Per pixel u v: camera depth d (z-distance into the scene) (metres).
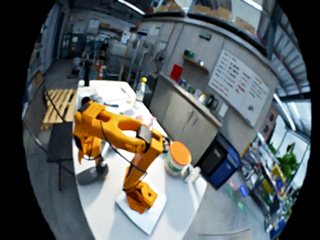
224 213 0.996
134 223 0.198
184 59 2.005
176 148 0.436
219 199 1.221
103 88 0.664
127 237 0.152
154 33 2.563
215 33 1.407
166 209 0.284
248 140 1.239
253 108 1.132
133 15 4.115
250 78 1.103
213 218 0.904
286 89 1.099
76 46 2.228
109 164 0.304
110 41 2.279
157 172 0.400
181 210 0.301
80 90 0.478
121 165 0.334
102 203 0.188
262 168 1.501
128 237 0.153
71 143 0.423
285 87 1.118
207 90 1.746
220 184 1.368
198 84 1.863
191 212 0.305
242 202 1.262
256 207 1.146
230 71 1.362
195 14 1.477
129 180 0.175
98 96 0.389
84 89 0.514
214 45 1.486
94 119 0.118
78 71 1.799
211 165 1.454
